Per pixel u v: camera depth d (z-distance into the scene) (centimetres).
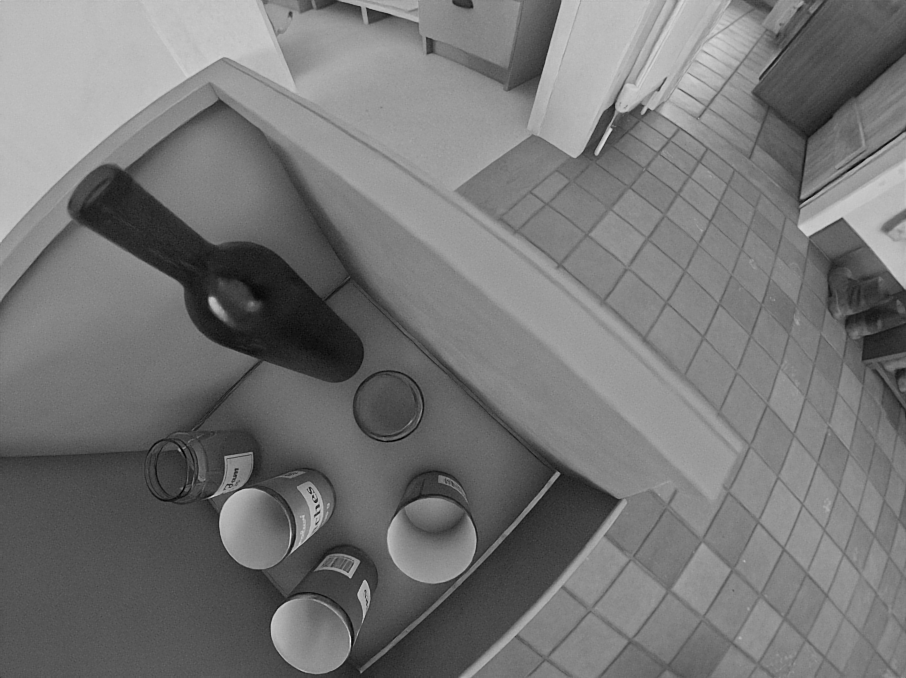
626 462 12.8
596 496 22.5
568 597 50.3
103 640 10.5
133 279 15.9
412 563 21.4
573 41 57.2
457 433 33.0
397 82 98.0
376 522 29.9
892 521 48.7
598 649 46.2
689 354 66.5
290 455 31.8
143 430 24.8
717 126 99.0
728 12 174.7
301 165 16.0
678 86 107.7
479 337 15.9
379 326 36.7
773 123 106.4
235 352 30.3
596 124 76.6
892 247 57.4
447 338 22.1
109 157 9.5
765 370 65.2
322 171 9.2
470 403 34.0
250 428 32.6
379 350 35.8
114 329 16.6
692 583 49.7
